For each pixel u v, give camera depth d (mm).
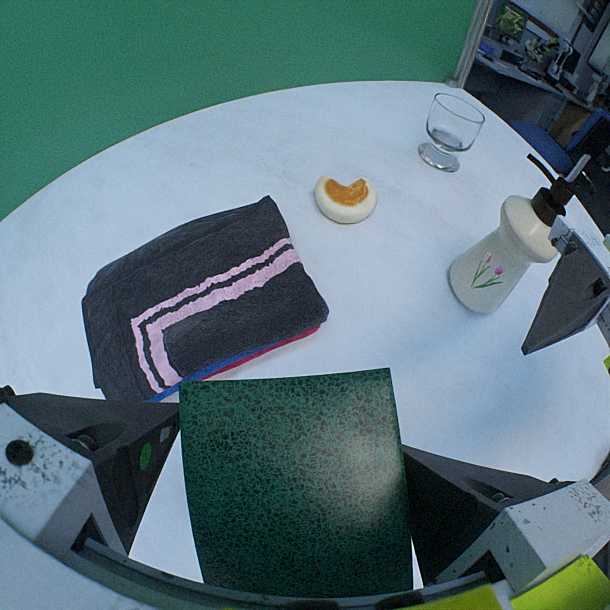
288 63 422
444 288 302
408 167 385
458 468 74
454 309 292
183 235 262
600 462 204
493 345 277
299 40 381
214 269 243
